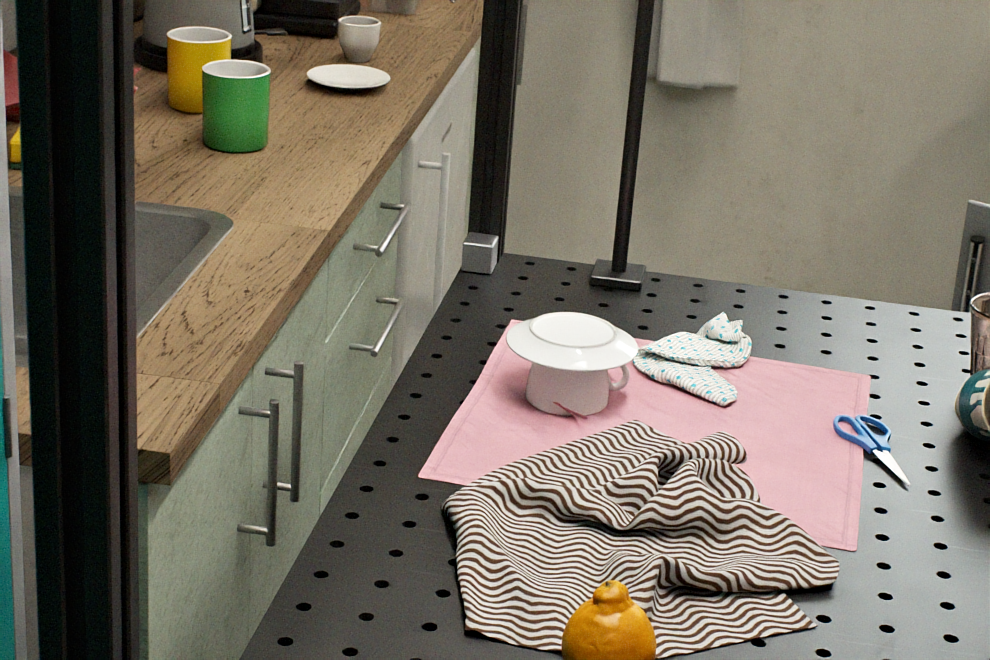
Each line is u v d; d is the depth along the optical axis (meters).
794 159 3.693
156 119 2.216
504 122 2.028
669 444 1.678
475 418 1.702
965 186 3.662
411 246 2.489
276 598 1.382
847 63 3.601
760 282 3.806
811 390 1.821
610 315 1.971
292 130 2.215
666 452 1.573
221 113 2.090
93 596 0.878
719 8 3.558
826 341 1.947
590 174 3.769
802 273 3.784
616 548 1.490
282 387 1.847
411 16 2.834
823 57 3.603
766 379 1.838
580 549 1.480
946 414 1.792
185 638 1.585
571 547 1.483
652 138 3.720
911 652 1.377
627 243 2.052
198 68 2.222
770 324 1.981
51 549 0.872
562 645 1.292
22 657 1.403
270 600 1.915
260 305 1.686
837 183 3.699
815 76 3.621
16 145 1.986
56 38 0.780
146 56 2.424
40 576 0.879
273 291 1.721
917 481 1.649
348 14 2.714
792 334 1.959
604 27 3.645
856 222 3.725
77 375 0.843
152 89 2.339
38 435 0.848
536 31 3.669
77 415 0.851
